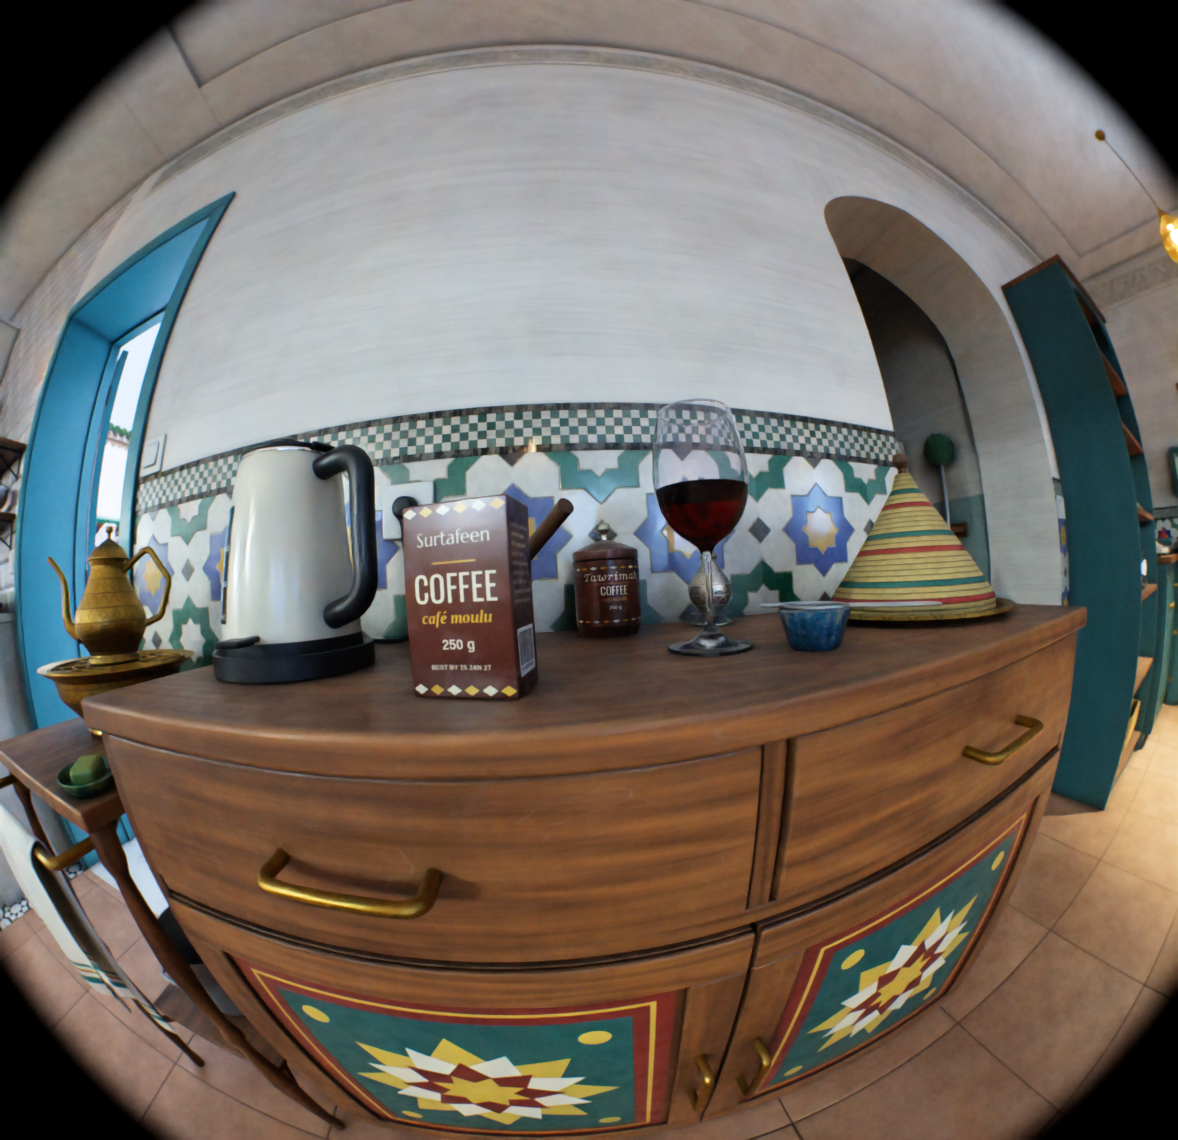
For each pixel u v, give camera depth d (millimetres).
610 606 493
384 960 188
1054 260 497
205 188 446
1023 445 922
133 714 151
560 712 217
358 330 558
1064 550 823
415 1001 183
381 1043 181
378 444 566
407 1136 181
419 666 251
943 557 377
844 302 682
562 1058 203
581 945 208
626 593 500
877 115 680
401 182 555
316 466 318
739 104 669
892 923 244
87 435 645
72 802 116
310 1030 170
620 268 617
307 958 172
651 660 344
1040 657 263
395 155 548
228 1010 221
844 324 680
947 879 254
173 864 158
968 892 264
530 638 277
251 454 287
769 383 651
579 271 607
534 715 213
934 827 241
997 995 251
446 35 450
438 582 248
